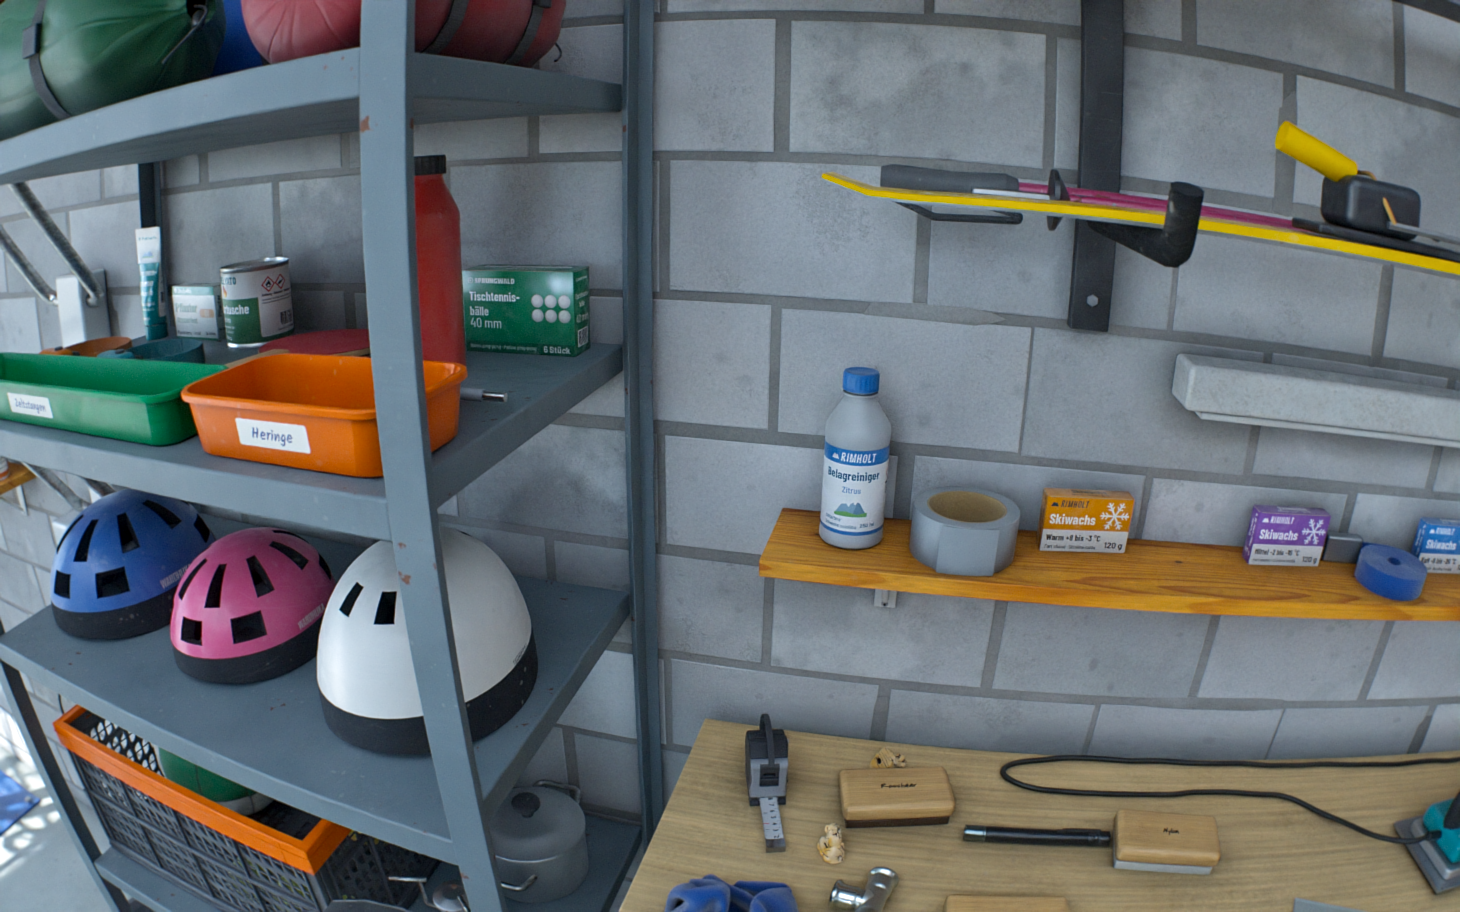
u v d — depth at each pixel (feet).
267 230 3.257
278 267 2.989
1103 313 2.553
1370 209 1.591
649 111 2.716
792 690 3.315
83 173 3.448
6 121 1.820
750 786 2.851
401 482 1.636
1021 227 2.600
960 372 2.792
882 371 2.854
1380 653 2.677
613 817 3.771
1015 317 2.696
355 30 1.578
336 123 2.241
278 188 3.188
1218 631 2.829
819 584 3.144
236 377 2.043
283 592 2.627
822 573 2.653
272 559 2.663
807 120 2.657
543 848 3.142
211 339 3.144
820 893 2.457
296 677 2.592
